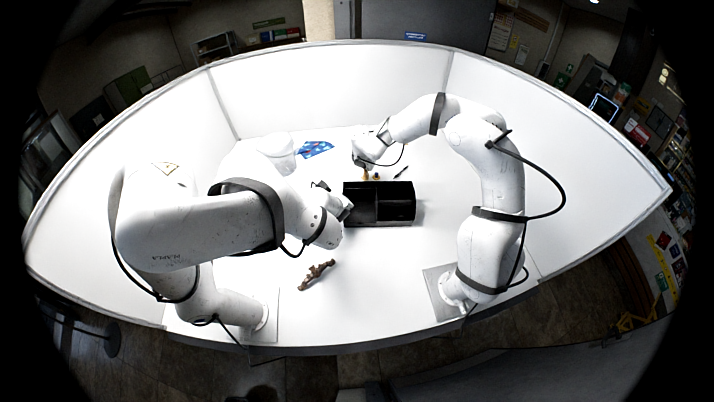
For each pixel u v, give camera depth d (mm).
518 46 2405
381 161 1003
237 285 553
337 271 606
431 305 518
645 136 707
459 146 288
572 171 406
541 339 913
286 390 844
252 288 540
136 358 687
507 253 302
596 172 320
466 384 553
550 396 209
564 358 347
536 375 360
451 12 780
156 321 390
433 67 1000
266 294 531
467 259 292
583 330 823
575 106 342
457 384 586
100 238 263
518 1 1636
